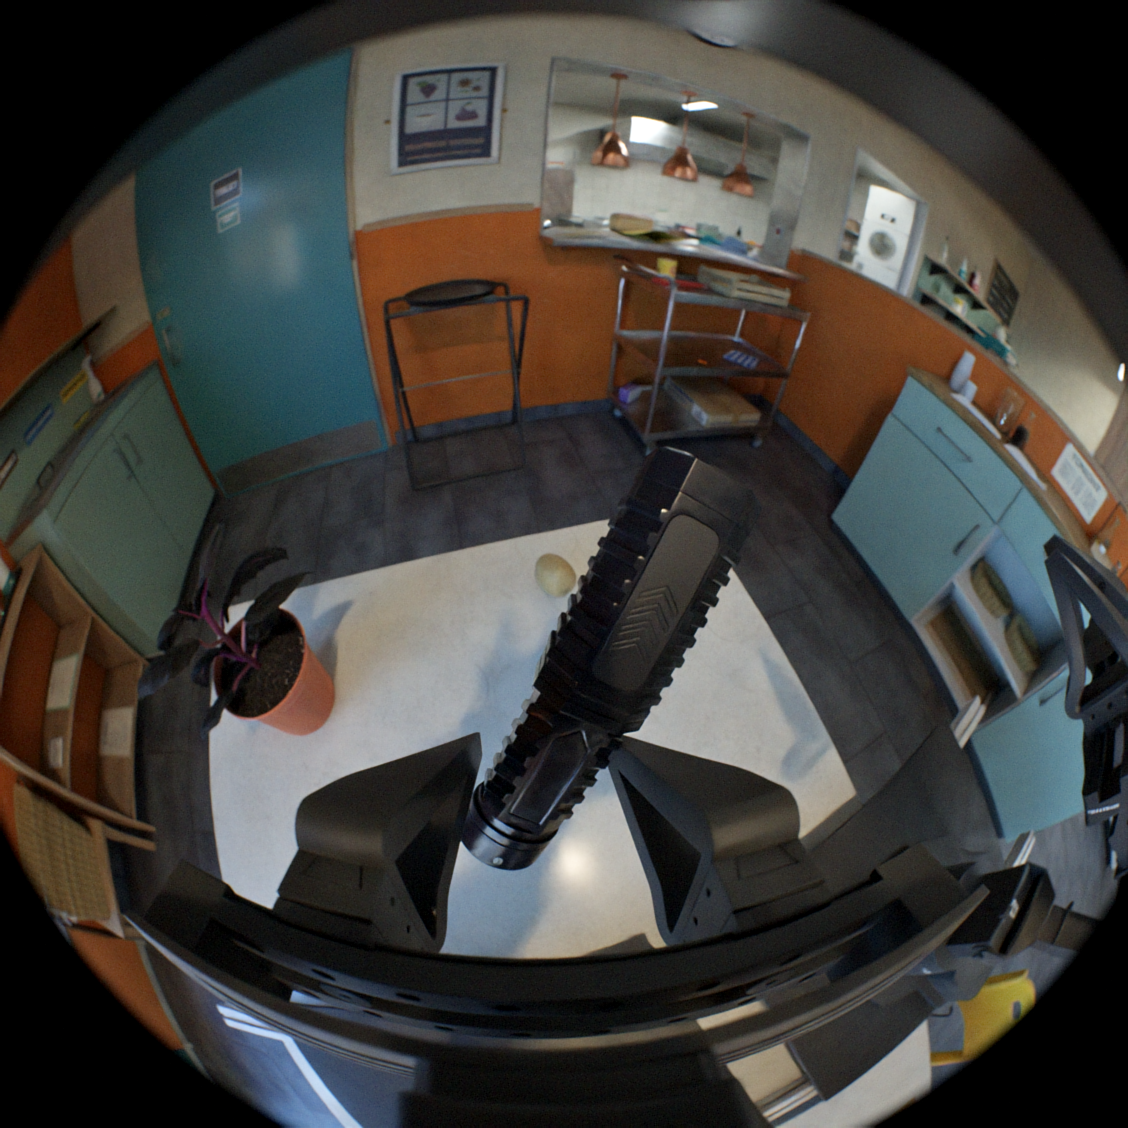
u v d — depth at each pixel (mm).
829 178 1112
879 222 1610
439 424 1892
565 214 2168
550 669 106
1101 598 56
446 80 544
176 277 666
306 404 1470
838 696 1187
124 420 730
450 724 374
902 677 1229
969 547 949
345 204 863
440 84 555
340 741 347
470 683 403
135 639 851
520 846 108
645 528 98
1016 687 770
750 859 57
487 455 1844
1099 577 66
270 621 306
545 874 291
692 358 1633
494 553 510
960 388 969
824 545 1635
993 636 901
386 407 1712
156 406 943
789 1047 137
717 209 4137
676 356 1626
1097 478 467
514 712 388
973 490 887
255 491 1650
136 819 590
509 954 237
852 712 1148
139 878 432
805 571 1529
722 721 391
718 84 674
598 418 2102
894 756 1033
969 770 295
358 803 62
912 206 1230
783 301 1424
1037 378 2113
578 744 105
